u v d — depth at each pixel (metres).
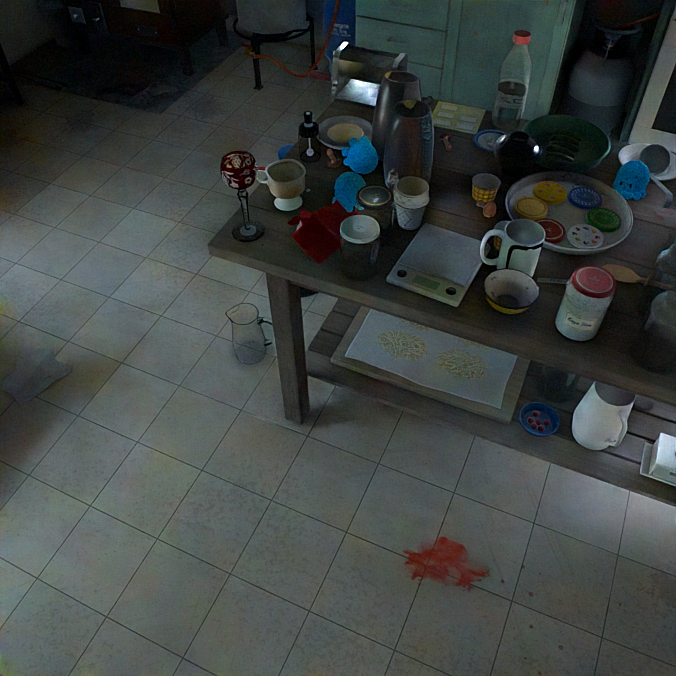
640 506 1.917
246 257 1.490
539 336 1.319
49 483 1.995
